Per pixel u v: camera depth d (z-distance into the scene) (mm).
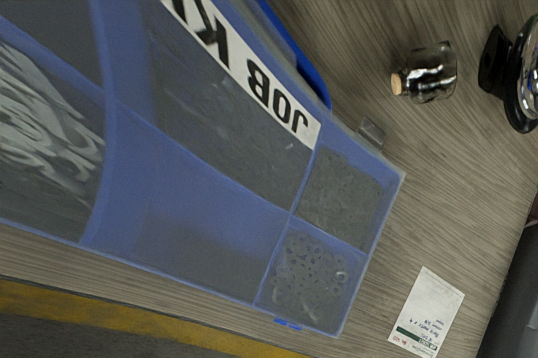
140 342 985
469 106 513
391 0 444
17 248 349
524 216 615
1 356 935
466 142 523
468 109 513
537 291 660
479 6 498
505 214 591
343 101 426
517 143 573
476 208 558
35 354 944
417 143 483
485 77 494
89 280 359
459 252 559
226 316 406
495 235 590
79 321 947
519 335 666
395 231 495
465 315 593
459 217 545
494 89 504
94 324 954
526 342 635
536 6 542
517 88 490
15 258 349
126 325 970
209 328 1044
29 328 934
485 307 613
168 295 377
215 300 397
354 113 434
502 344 733
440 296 557
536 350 617
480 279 593
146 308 375
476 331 614
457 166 523
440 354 583
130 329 973
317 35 410
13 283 918
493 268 603
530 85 480
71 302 938
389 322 520
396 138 466
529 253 752
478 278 591
